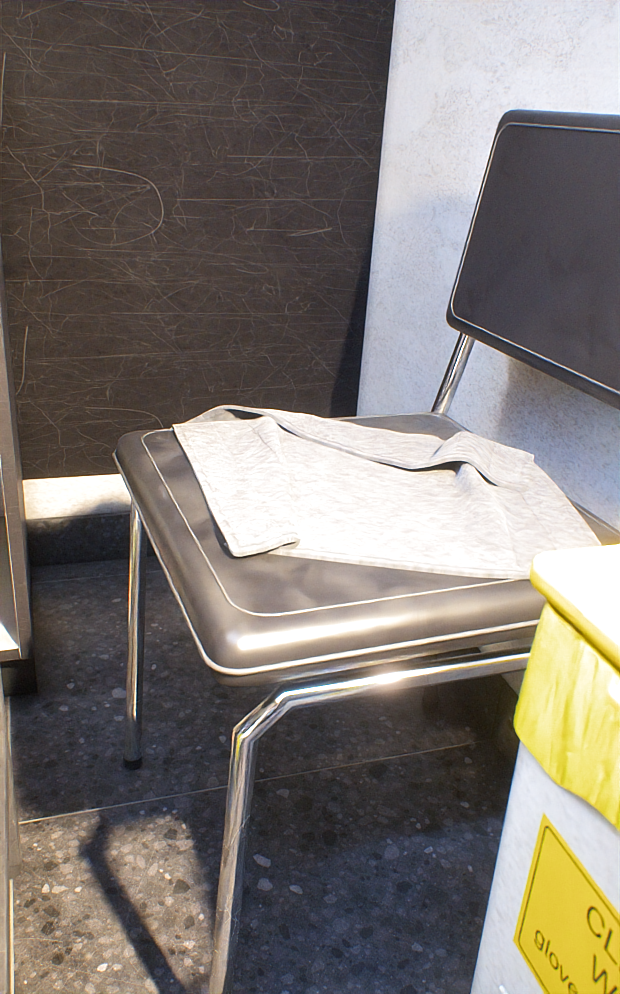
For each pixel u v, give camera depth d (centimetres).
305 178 148.3
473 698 131.6
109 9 128.6
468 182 122.6
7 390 103.9
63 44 128.7
